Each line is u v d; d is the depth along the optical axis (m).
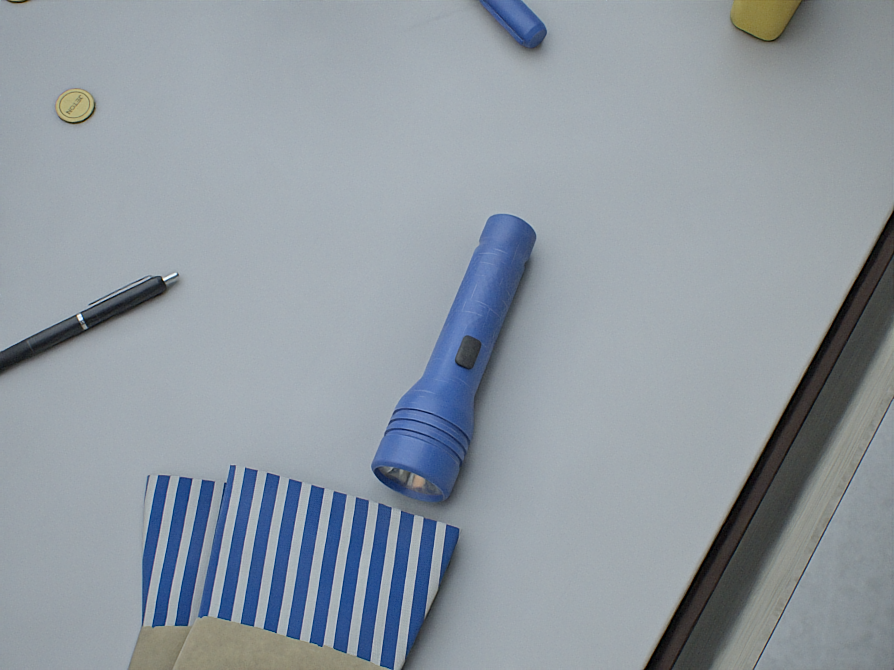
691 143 0.873
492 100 0.883
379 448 0.768
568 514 0.788
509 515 0.788
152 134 0.872
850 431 0.740
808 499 0.766
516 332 0.827
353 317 0.830
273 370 0.817
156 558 0.772
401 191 0.860
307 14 0.904
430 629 0.765
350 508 0.765
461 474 0.796
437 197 0.858
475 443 0.803
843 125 0.878
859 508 0.646
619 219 0.854
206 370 0.817
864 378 0.843
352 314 0.830
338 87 0.885
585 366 0.820
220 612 0.744
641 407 0.811
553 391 0.814
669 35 0.901
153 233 0.848
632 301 0.835
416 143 0.871
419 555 0.756
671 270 0.842
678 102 0.883
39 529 0.783
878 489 0.649
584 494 0.792
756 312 0.833
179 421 0.806
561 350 0.823
